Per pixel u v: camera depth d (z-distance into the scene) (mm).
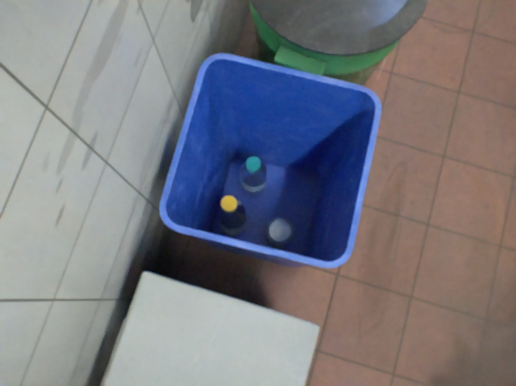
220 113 1011
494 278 1260
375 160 1316
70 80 512
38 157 494
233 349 732
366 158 793
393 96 1355
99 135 627
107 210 738
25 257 529
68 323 716
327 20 873
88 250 709
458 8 1417
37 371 655
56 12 449
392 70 1371
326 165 1188
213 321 740
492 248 1276
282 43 931
